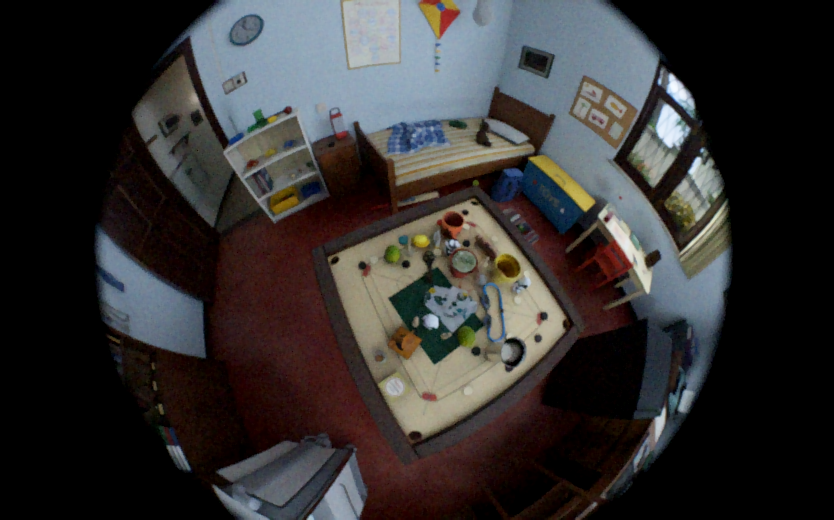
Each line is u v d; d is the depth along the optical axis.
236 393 0.779
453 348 0.534
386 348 0.535
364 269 0.670
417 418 0.422
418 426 0.408
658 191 0.596
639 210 0.840
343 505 0.258
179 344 0.566
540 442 0.677
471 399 0.449
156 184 0.465
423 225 0.774
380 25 0.741
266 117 0.991
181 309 0.739
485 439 0.767
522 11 0.564
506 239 0.746
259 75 0.661
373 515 0.370
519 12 0.600
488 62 1.324
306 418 0.809
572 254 1.476
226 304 1.158
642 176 0.726
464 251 0.632
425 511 0.419
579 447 0.429
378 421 0.398
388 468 0.663
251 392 0.823
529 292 0.626
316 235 1.542
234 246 1.478
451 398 0.454
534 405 0.855
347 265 0.677
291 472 0.274
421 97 1.543
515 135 1.579
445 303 0.601
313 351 1.064
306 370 0.991
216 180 1.702
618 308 1.149
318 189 1.695
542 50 0.836
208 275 1.170
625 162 0.848
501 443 0.733
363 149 1.590
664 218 0.601
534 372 0.459
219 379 0.706
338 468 0.455
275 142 1.215
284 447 0.453
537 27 0.636
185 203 0.960
